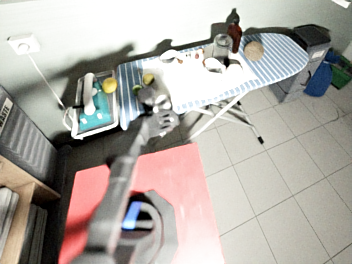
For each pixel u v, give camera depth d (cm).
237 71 96.9
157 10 107.2
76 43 101.6
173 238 54.8
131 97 89.2
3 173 82.6
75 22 94.9
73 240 54.4
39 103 116.2
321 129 168.9
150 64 105.4
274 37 127.8
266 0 132.8
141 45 117.6
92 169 67.8
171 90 92.8
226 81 98.2
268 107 183.9
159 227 51.3
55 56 101.8
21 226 82.1
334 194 133.4
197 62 107.8
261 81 99.0
